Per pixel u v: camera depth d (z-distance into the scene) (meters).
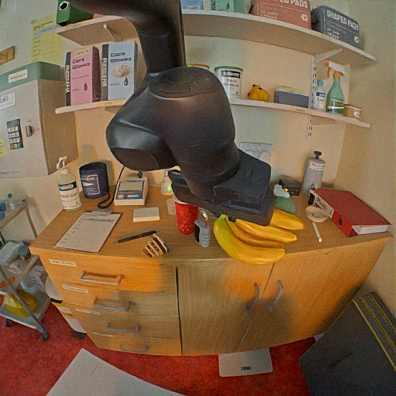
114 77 0.581
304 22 0.478
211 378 0.782
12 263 0.806
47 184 0.910
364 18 0.482
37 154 0.589
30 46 0.595
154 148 0.227
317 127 0.841
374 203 0.665
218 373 0.808
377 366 0.331
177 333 0.691
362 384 0.352
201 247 0.536
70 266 0.521
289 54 0.696
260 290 0.587
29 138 0.561
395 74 0.444
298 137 0.863
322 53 0.618
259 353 0.887
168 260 0.491
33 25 0.545
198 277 0.543
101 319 0.649
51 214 0.988
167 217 0.672
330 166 0.929
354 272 0.608
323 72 0.722
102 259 0.487
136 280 0.543
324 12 0.454
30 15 0.516
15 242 1.004
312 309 0.688
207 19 0.495
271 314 0.663
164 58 0.239
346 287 0.648
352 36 0.487
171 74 0.191
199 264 0.500
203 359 0.893
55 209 0.975
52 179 0.900
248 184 0.271
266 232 0.438
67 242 0.510
